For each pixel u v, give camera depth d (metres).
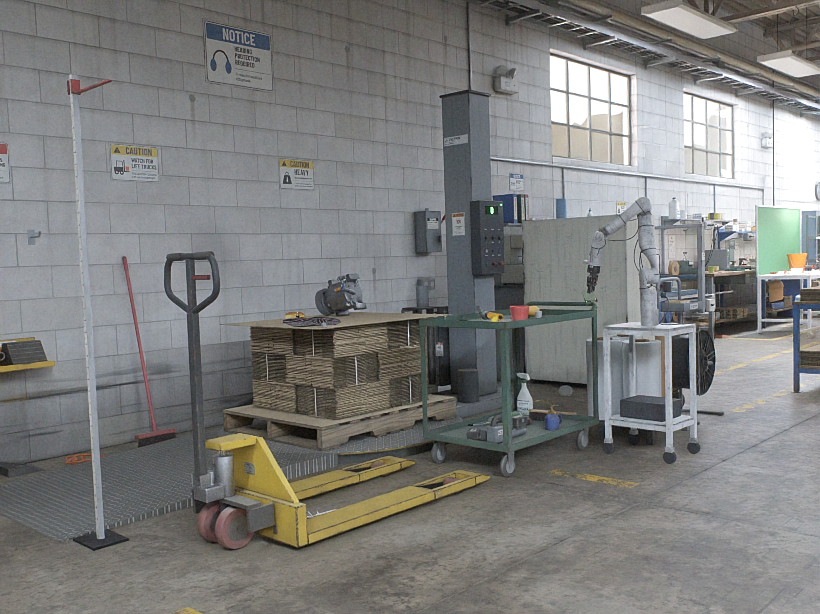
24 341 4.881
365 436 5.129
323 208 6.754
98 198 5.348
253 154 6.235
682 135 11.581
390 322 5.275
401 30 7.387
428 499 3.849
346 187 6.936
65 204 5.191
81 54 5.248
